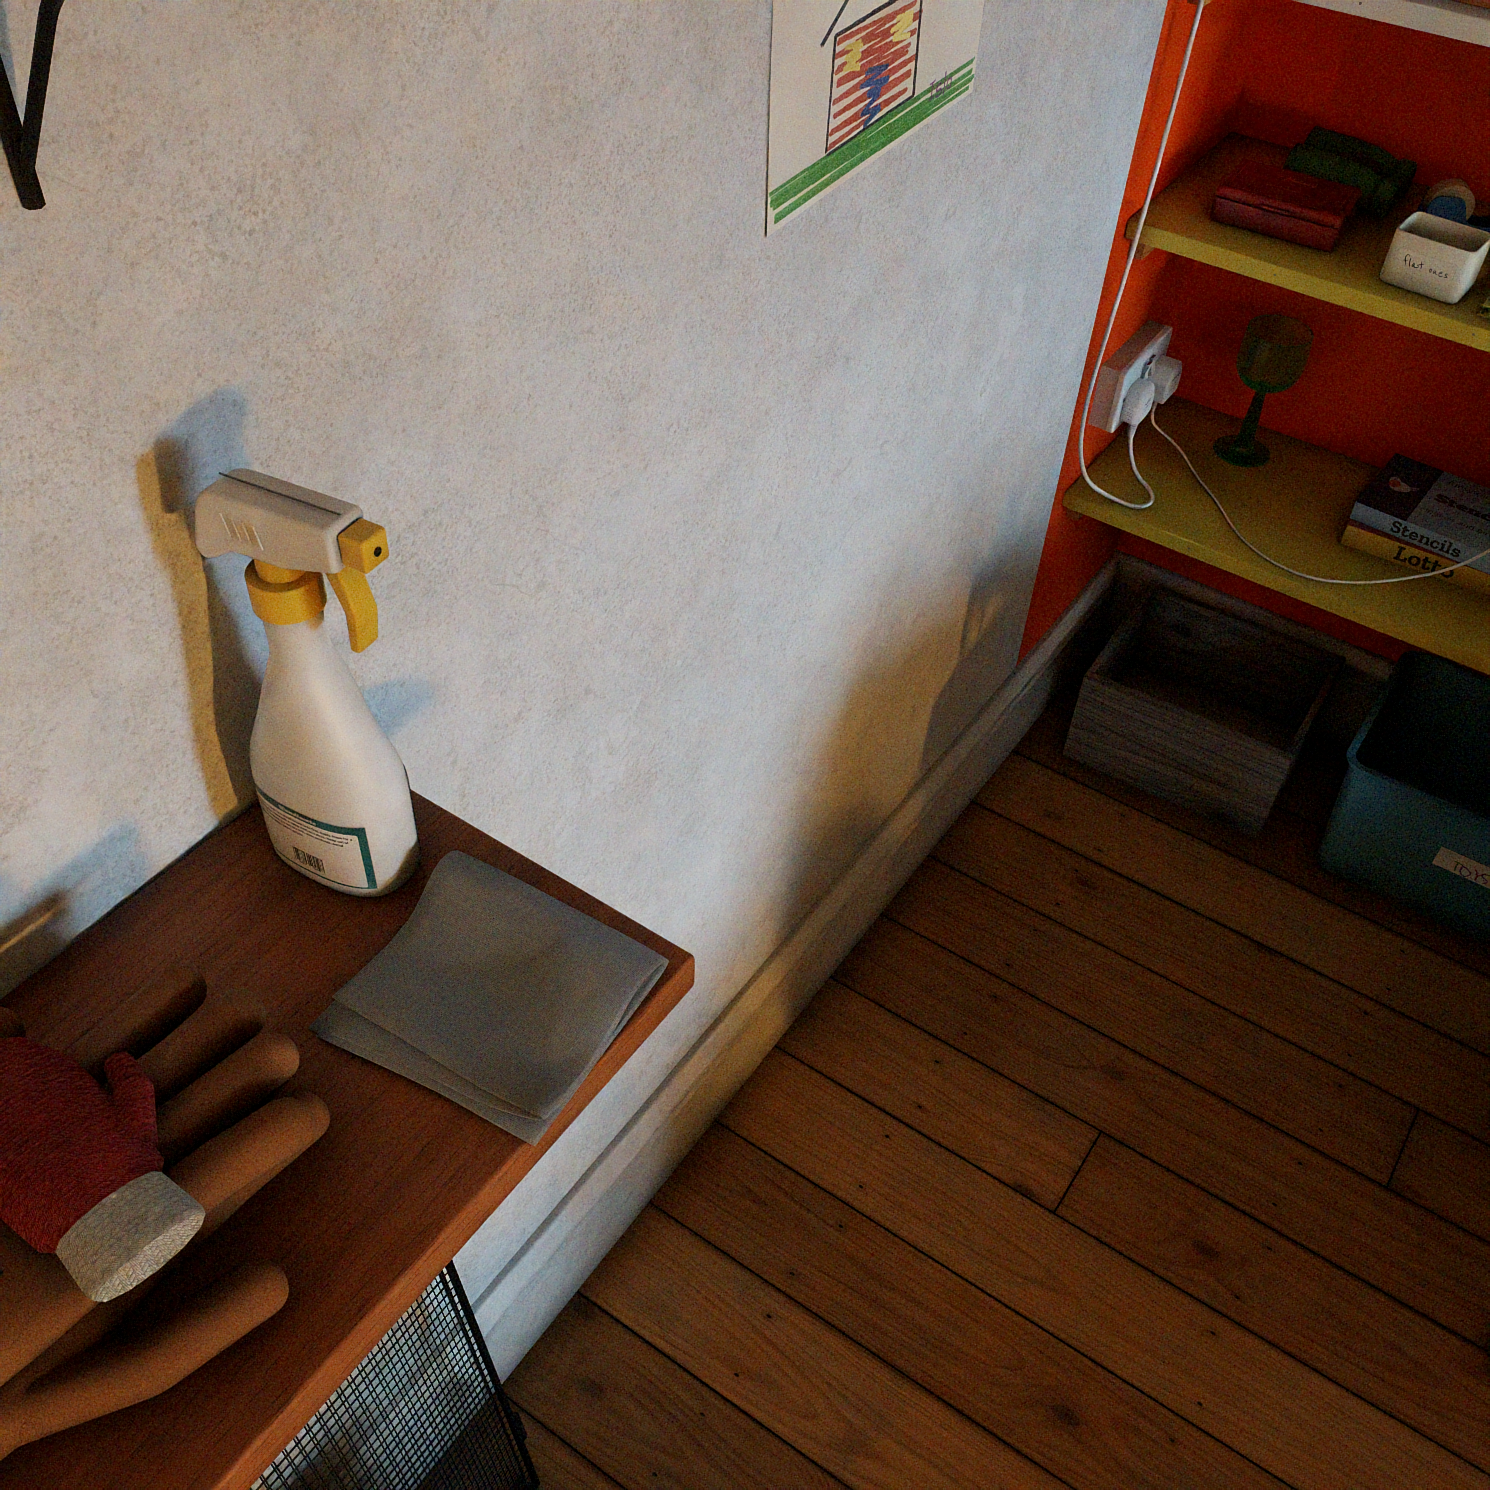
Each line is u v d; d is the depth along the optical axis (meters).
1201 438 1.998
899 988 1.873
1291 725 2.233
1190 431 2.009
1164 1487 1.456
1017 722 2.142
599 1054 0.693
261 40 0.607
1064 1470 1.464
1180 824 2.095
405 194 0.711
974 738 1.993
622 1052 0.716
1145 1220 1.659
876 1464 1.461
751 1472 1.452
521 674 0.987
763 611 1.272
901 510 1.444
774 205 0.996
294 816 0.730
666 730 1.212
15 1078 0.600
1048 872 2.022
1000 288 1.411
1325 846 2.016
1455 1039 1.850
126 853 0.745
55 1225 0.557
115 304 0.602
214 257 0.633
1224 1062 1.812
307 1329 0.602
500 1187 0.662
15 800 0.670
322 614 0.667
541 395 0.872
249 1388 0.585
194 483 0.678
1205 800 2.086
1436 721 2.091
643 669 1.131
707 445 1.065
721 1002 1.629
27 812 0.679
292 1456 1.210
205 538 0.642
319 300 0.694
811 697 1.457
